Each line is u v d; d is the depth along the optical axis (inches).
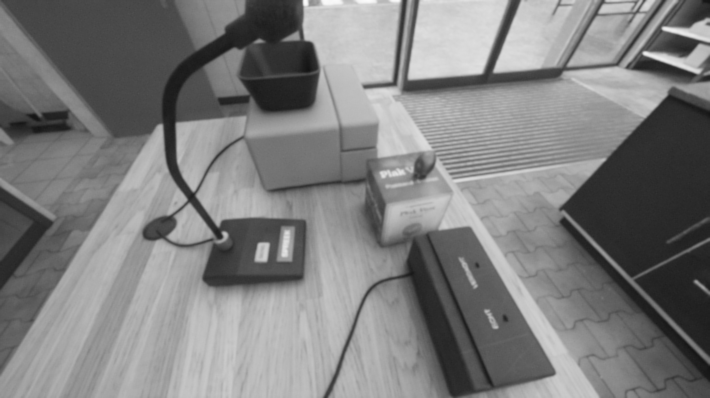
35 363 12.99
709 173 37.23
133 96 81.79
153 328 14.11
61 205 68.65
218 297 15.28
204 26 86.42
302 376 12.59
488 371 9.77
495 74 116.62
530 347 10.32
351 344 13.55
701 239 39.01
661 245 43.81
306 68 22.49
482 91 115.07
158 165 23.74
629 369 43.08
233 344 13.56
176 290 15.58
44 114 96.48
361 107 19.18
